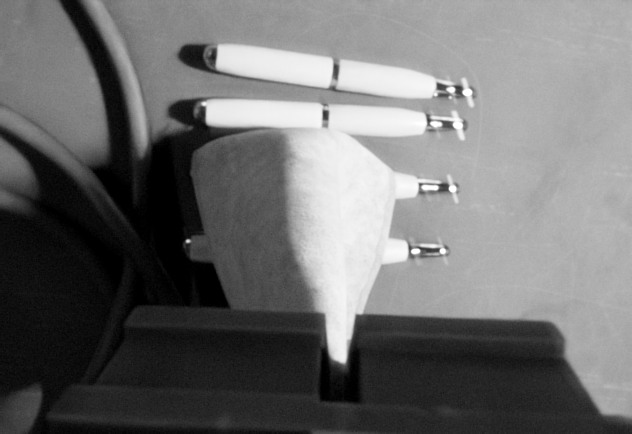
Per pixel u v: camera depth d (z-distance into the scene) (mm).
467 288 316
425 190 294
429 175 307
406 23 298
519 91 311
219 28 284
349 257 286
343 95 296
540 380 63
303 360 67
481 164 311
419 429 51
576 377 64
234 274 231
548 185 318
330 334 153
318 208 203
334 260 182
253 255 204
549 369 65
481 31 305
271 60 274
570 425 51
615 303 331
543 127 315
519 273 320
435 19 301
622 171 324
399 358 67
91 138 279
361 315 73
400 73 285
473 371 65
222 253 245
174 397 55
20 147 275
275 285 182
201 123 277
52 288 282
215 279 294
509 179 314
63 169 264
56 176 278
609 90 319
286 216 199
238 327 70
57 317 284
